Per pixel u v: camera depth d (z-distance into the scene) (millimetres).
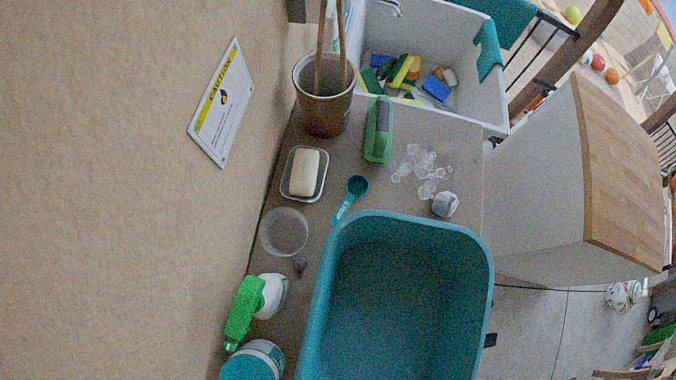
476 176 599
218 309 412
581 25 796
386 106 552
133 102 166
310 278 529
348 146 617
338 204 576
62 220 117
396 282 524
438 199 542
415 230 452
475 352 361
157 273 233
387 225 457
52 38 79
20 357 53
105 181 154
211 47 249
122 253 180
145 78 171
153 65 175
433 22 958
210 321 382
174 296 270
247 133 411
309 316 380
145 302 215
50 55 82
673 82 1035
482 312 383
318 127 572
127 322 186
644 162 602
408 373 465
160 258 237
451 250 478
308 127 593
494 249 1049
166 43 182
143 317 211
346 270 531
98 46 117
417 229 446
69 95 107
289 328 498
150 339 222
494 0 886
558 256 747
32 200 91
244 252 510
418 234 465
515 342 1244
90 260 144
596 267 706
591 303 1277
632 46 1898
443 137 629
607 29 2058
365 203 577
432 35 1020
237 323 299
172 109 216
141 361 203
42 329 88
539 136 913
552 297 1316
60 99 101
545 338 1235
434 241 481
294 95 649
